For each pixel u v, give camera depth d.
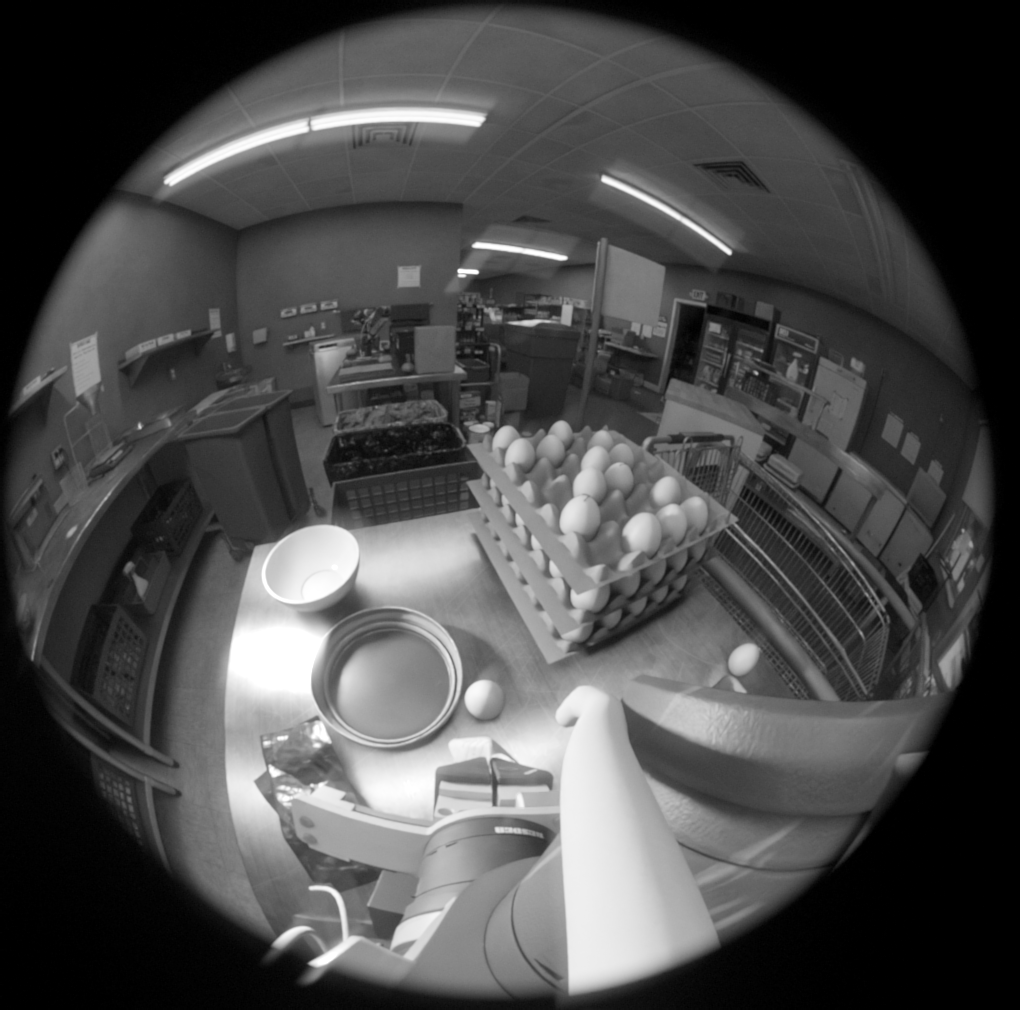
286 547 0.398
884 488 0.946
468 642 0.371
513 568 0.446
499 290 12.147
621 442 0.513
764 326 2.678
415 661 0.336
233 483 1.149
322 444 2.812
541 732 0.276
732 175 0.880
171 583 0.959
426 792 0.211
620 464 0.372
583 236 4.126
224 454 1.055
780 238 1.396
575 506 0.304
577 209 2.834
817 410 2.305
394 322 3.649
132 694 0.402
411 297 3.565
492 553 0.471
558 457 0.427
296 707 0.259
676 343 7.072
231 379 2.467
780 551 1.836
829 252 0.944
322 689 0.279
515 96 0.674
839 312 1.766
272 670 0.289
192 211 0.843
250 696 0.250
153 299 0.935
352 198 2.260
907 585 0.860
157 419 1.026
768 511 2.322
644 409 4.527
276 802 0.144
